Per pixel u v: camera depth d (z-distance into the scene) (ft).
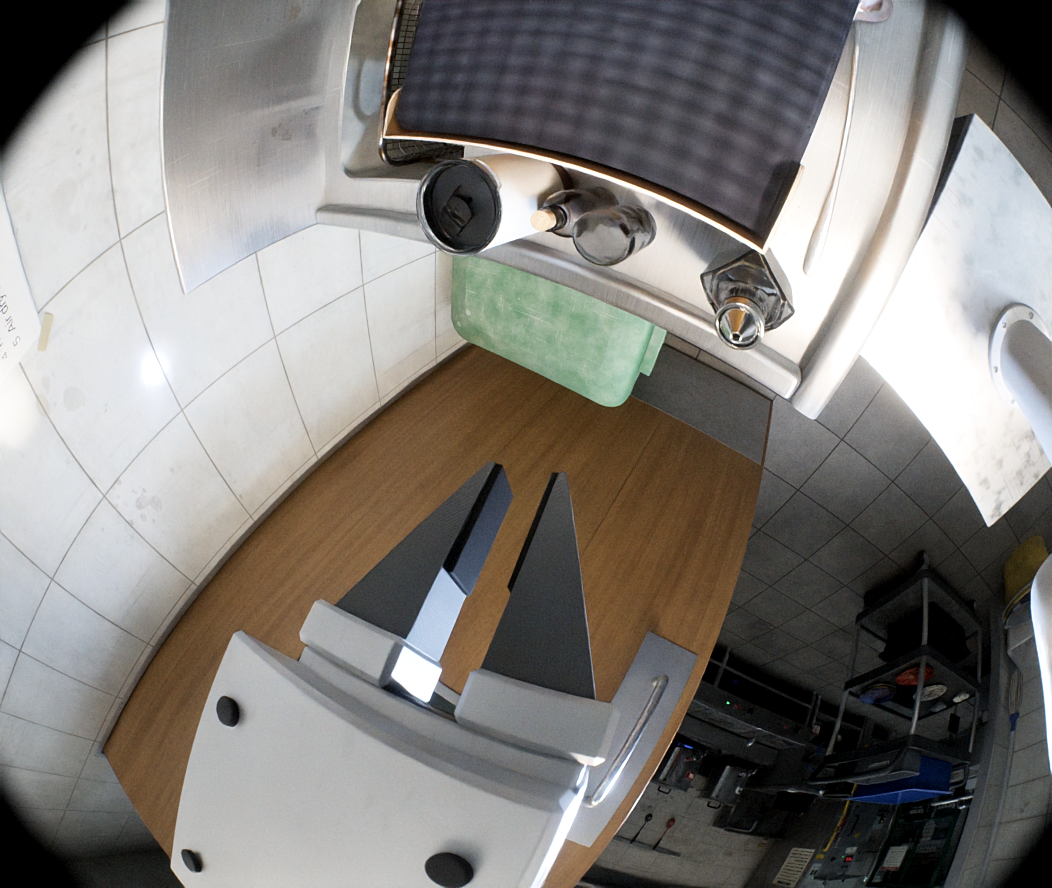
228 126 0.595
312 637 0.238
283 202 1.152
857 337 0.685
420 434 2.855
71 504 0.696
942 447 0.866
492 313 2.376
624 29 0.221
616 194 0.864
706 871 5.277
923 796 1.379
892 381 0.915
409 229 1.203
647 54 0.249
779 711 7.259
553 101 0.359
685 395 3.498
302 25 0.383
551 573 0.262
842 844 3.550
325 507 2.378
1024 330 0.290
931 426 0.870
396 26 0.506
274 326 1.628
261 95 0.593
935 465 2.662
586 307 2.012
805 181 0.549
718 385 3.694
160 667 1.373
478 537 0.314
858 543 4.017
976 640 2.837
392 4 0.502
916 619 3.115
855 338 0.690
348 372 2.363
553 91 0.346
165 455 1.280
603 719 0.183
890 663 2.763
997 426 0.599
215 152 0.645
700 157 0.346
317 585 2.043
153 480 1.240
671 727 1.749
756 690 7.082
